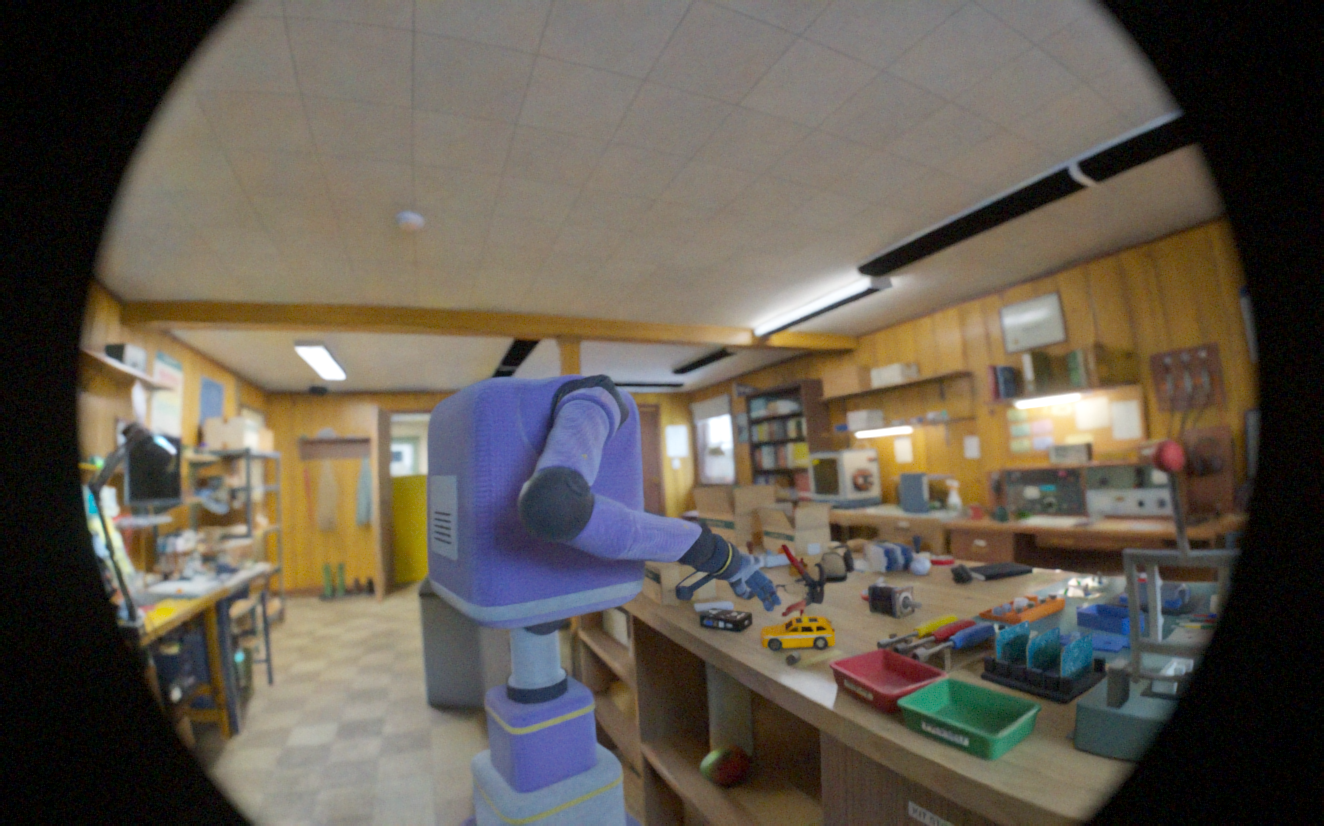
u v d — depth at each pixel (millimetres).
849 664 727
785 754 1274
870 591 1033
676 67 1335
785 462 5223
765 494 2012
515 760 918
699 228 2336
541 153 1686
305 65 1157
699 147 1717
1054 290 3104
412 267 2522
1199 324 2336
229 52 1036
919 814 537
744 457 6415
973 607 989
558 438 714
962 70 1352
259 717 2336
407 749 2135
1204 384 2294
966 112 1547
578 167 1788
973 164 1864
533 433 906
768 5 1135
